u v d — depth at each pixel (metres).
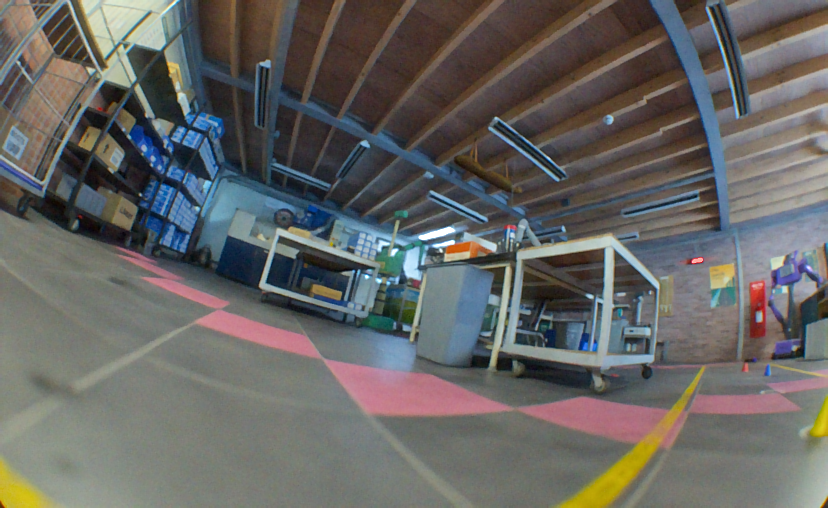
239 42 2.575
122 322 0.388
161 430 0.178
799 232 1.513
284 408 0.412
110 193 1.457
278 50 2.502
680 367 2.212
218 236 6.134
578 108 2.769
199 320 0.788
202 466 0.164
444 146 4.282
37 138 0.561
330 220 6.469
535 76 2.566
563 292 2.475
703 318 3.301
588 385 1.233
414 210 7.100
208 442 0.212
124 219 1.651
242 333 0.887
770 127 1.250
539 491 0.253
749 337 2.203
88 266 0.573
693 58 1.289
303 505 0.175
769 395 0.320
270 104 3.808
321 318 2.880
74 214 0.893
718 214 3.042
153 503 0.077
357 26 2.419
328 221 6.443
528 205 5.433
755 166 1.835
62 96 0.683
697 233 3.902
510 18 1.991
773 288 1.717
